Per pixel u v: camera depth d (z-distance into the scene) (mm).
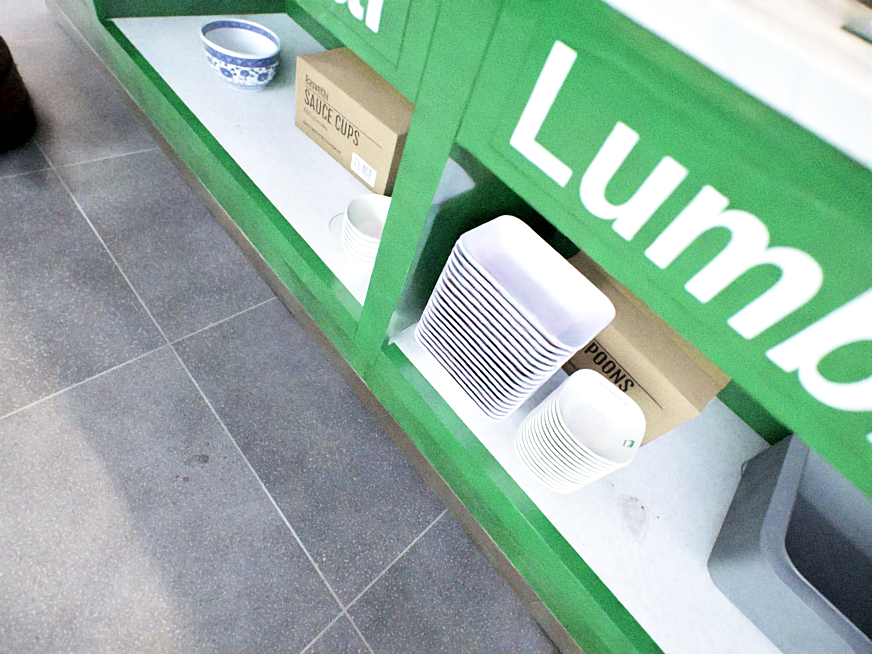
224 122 959
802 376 297
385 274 618
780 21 266
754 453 819
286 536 749
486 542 789
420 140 460
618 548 638
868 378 272
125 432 775
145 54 1026
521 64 345
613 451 561
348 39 473
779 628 592
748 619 630
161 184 1133
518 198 681
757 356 313
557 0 307
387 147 857
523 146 375
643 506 690
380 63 454
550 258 589
